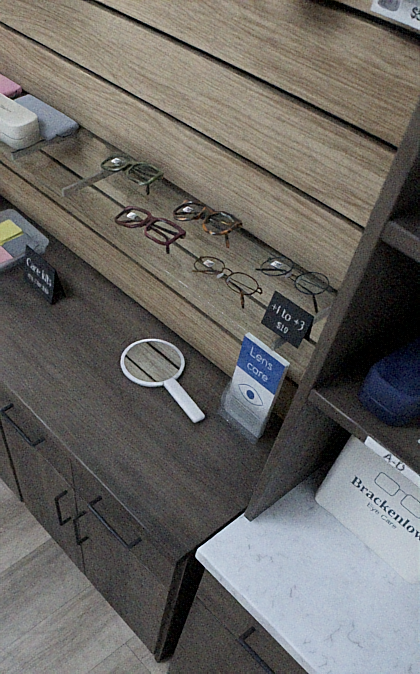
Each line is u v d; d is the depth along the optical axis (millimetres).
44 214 1309
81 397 1100
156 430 1060
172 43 760
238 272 781
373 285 486
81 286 1255
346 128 648
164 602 1187
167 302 1134
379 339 611
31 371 1135
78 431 1061
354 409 567
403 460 537
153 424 1067
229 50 701
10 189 1365
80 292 1245
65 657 1674
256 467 1018
